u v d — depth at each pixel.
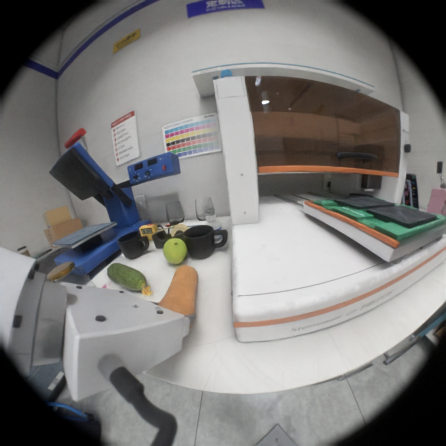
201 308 0.173
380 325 0.063
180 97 0.434
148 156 0.557
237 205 0.230
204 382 0.073
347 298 0.068
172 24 0.225
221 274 0.248
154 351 0.051
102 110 0.446
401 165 0.131
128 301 0.087
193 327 0.141
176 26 0.235
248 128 0.177
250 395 0.277
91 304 0.052
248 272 0.118
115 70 0.339
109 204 0.485
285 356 0.087
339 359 0.059
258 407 0.218
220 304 0.178
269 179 0.554
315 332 0.100
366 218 0.106
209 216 0.375
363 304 0.073
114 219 0.514
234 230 0.223
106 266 0.293
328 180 0.504
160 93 0.424
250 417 0.182
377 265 0.071
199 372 0.083
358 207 0.133
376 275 0.063
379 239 0.070
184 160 0.556
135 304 0.086
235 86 0.148
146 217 0.692
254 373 0.077
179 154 0.542
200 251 0.288
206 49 0.313
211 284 0.224
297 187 0.550
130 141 0.522
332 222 0.146
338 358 0.061
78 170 0.261
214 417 0.195
